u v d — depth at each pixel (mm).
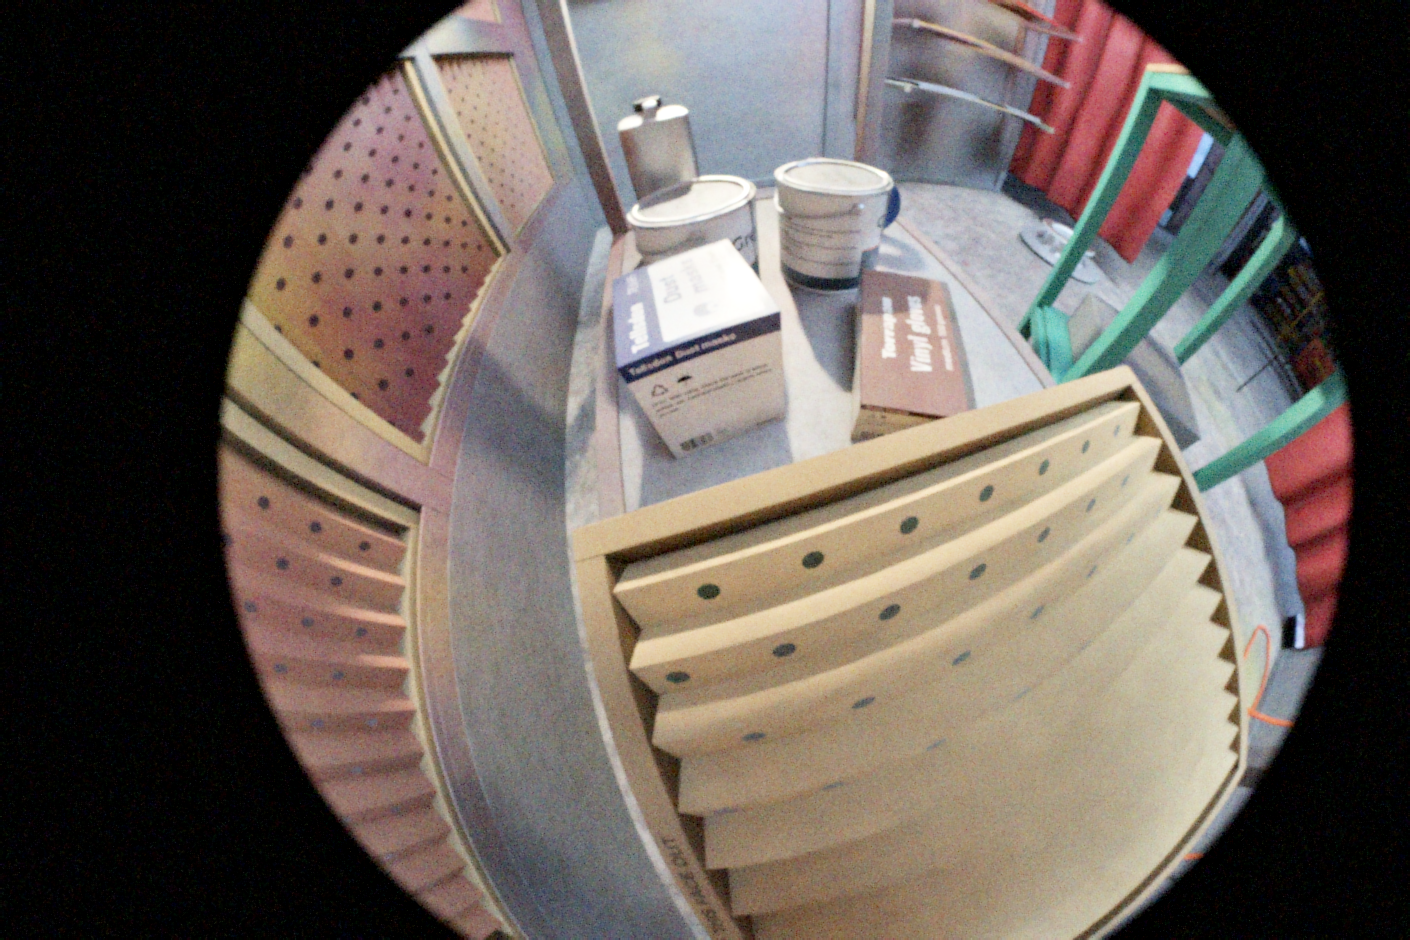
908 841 110
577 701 385
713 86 681
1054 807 104
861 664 156
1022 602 155
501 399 419
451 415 301
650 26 403
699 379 257
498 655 279
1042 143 809
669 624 177
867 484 196
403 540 211
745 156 980
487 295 388
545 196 600
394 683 141
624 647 148
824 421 363
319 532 107
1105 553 163
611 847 252
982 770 119
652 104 264
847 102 819
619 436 361
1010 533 170
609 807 308
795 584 187
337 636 99
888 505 181
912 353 321
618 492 328
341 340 133
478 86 206
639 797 111
